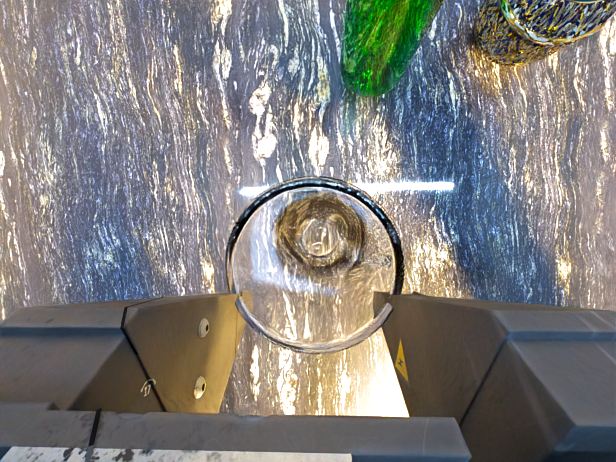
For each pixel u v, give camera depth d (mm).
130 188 271
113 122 266
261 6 245
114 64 261
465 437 59
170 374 63
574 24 168
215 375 93
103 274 282
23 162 278
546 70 231
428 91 241
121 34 258
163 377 60
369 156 250
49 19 262
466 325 58
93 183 274
